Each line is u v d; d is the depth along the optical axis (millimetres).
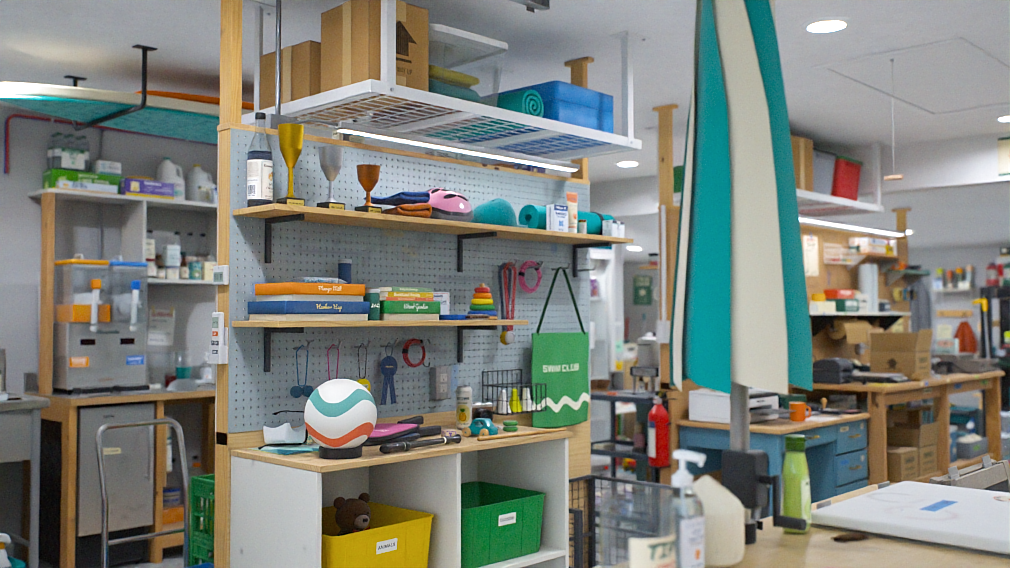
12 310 5091
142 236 5324
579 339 3999
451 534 2936
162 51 4049
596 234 3941
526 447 3429
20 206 5134
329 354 3138
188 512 3793
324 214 2862
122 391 4948
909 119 5467
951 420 8877
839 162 6050
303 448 2881
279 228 3012
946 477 2413
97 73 4413
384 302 3042
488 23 3668
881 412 5390
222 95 2941
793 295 1542
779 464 4636
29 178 5171
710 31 1590
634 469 7816
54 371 4989
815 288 6253
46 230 4949
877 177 6191
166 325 5716
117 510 4844
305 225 3083
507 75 4459
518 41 3909
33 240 5177
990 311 8204
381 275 3305
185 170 5831
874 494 1877
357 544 2689
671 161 5079
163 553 5209
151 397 4970
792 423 4873
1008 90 4751
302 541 2592
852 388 5490
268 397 2968
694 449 5064
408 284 3393
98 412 4787
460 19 3619
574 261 4047
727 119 1549
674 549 1247
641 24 3683
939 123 5581
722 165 1547
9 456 4478
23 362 5124
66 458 4695
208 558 3815
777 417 5065
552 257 3966
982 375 6554
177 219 5785
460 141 4010
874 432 5415
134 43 3930
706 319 1538
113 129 5452
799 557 1496
